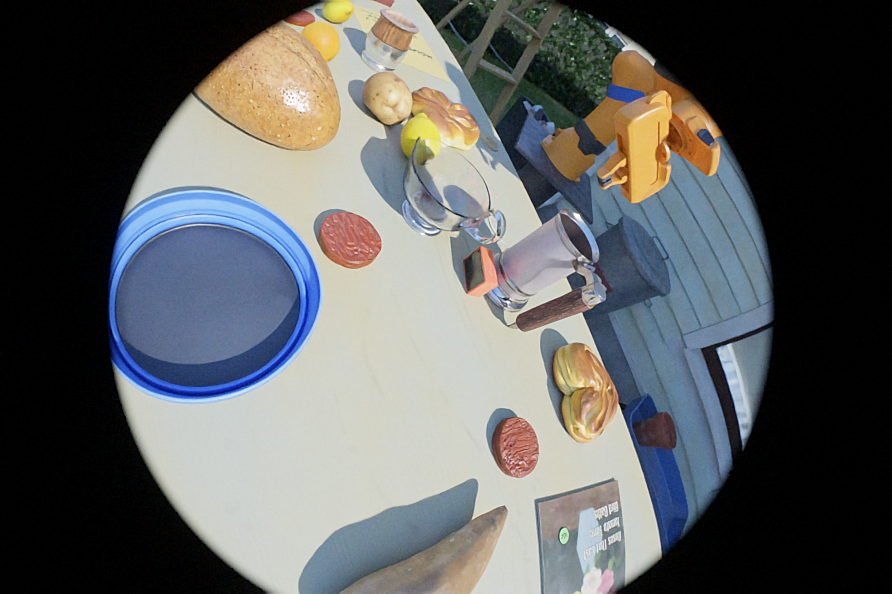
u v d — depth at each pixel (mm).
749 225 1239
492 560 273
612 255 1407
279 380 236
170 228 221
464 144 533
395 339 313
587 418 394
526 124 887
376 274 332
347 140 389
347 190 355
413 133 403
